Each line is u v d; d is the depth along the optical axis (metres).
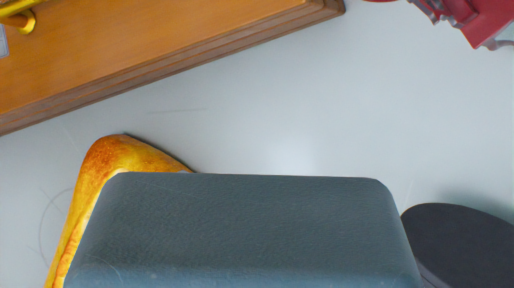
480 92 0.694
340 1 0.731
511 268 0.627
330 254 0.120
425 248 0.627
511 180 0.684
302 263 0.117
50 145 0.836
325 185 0.142
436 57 0.707
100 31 0.761
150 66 0.757
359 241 0.124
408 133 0.713
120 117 0.810
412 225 0.641
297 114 0.748
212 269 0.116
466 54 0.699
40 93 0.782
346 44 0.734
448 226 0.645
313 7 0.707
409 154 0.713
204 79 0.780
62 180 0.830
